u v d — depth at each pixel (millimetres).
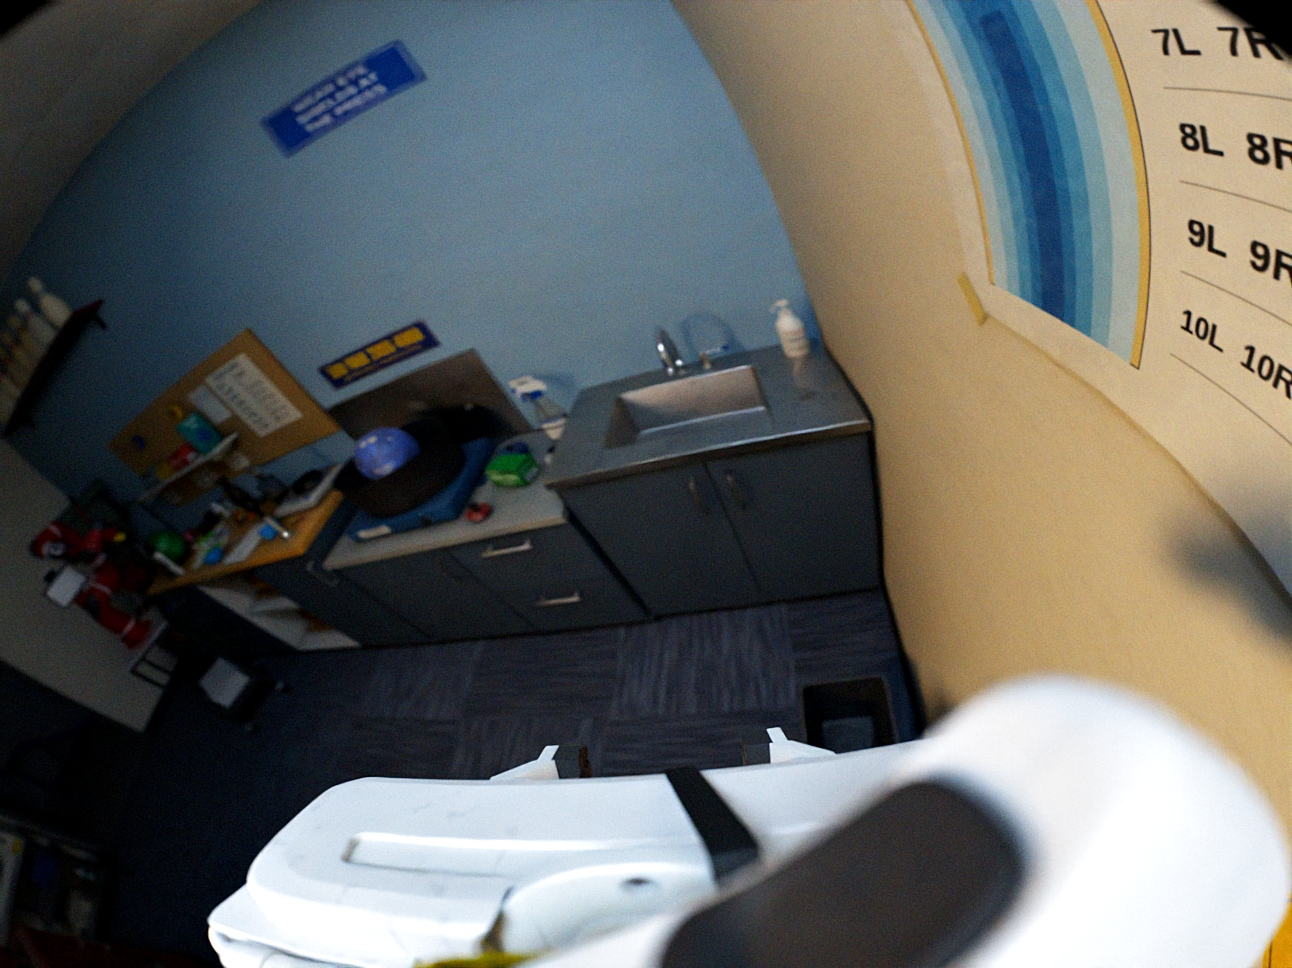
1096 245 164
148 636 1799
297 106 737
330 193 1028
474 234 1194
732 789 121
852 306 840
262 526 1886
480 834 107
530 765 166
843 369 1236
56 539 1438
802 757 148
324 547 1694
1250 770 121
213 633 2537
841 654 1589
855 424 1052
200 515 2210
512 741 1760
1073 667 351
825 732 1409
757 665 1672
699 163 984
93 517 2061
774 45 346
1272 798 99
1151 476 208
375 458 1480
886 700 1153
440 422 1587
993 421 429
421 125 867
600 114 865
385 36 577
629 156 978
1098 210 143
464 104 820
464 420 1802
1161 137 69
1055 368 278
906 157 306
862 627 1631
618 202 1104
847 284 797
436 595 1799
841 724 1409
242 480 2143
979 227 273
